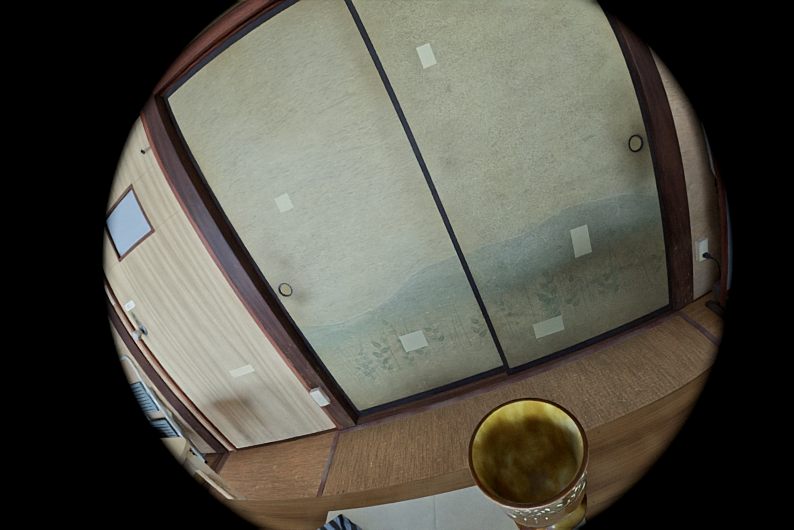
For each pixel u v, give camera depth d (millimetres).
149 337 1235
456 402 1245
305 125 938
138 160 932
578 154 920
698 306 1051
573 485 149
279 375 1275
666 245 1023
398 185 1005
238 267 1067
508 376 1250
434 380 1313
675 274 1043
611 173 938
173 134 919
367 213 1043
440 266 1111
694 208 956
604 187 956
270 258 1113
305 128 942
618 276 1075
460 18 786
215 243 1034
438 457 1027
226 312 1160
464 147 924
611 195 965
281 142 958
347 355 1272
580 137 901
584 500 210
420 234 1067
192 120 926
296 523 300
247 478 1256
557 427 209
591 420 893
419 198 1020
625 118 871
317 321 1211
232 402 1358
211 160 979
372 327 1216
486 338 1225
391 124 935
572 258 1052
